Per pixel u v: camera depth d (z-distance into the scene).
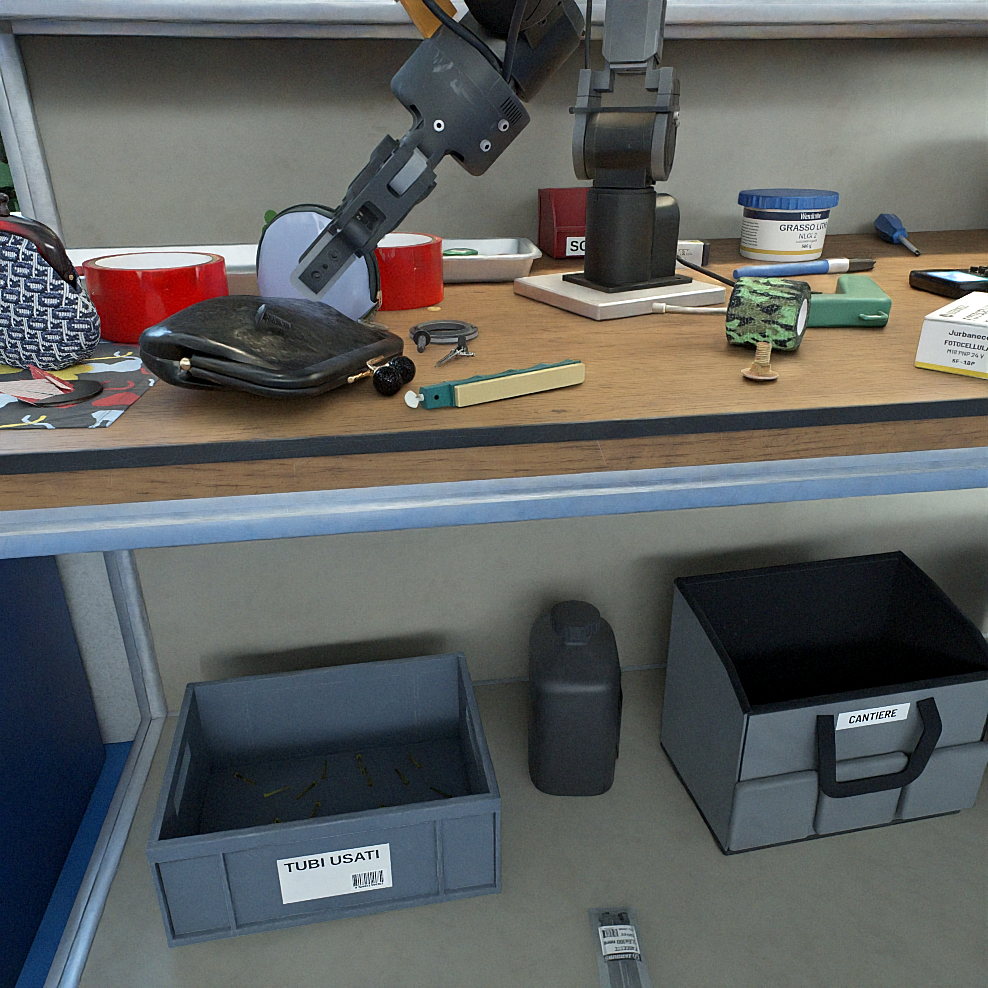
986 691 1.084
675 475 0.541
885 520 1.438
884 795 1.103
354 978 0.963
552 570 1.384
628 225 0.754
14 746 1.165
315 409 0.516
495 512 0.533
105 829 1.165
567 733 1.154
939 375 0.570
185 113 1.030
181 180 1.060
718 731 1.088
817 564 1.212
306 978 0.964
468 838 1.011
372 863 0.999
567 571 1.389
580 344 0.655
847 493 0.566
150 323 0.652
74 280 0.566
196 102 1.027
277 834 0.944
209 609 1.322
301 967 0.976
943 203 1.217
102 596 1.425
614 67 0.730
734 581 1.193
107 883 1.085
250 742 1.235
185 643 1.341
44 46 0.982
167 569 1.282
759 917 1.031
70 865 1.307
